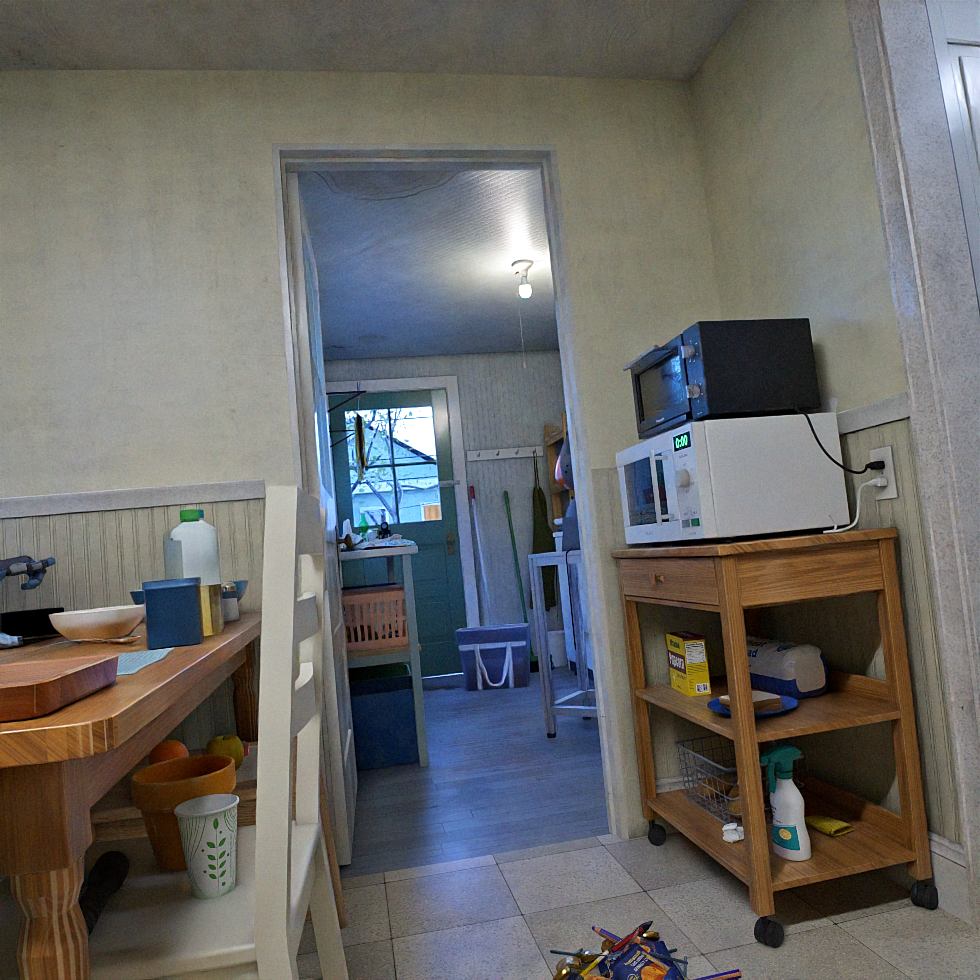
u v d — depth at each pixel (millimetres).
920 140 1519
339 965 1144
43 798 615
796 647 1777
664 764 2141
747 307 2155
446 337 4994
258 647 1973
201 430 1998
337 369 5289
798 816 1577
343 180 2797
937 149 1525
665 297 2278
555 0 1950
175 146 2054
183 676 856
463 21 2000
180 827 921
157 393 1986
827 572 1569
